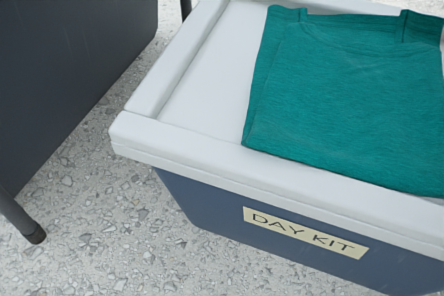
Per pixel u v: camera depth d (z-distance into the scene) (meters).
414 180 0.327
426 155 0.342
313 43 0.443
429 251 0.324
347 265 0.457
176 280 0.521
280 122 0.373
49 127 0.599
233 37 0.462
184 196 0.459
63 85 0.585
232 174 0.343
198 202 0.459
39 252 0.546
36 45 0.494
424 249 0.324
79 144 0.654
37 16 0.474
